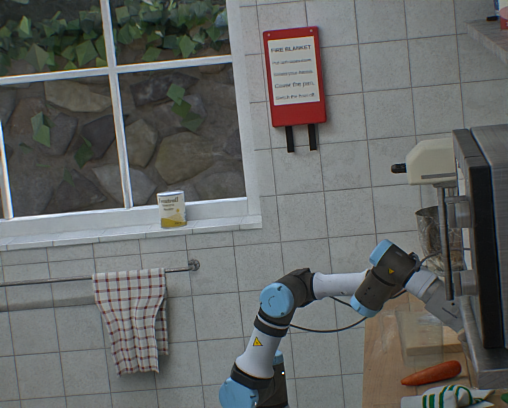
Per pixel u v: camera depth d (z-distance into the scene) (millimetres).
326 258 4791
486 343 2227
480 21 4466
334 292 3347
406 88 4682
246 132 4892
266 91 4718
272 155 4750
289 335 4843
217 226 4796
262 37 4691
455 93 4673
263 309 3289
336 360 4844
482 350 2280
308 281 3361
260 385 3342
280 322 3301
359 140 4721
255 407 3353
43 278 4875
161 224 4865
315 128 4725
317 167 4745
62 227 4993
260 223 4783
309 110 4672
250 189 4922
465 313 2525
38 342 4913
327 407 4873
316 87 4658
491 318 2220
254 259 4810
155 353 4816
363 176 4739
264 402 3470
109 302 4799
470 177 2188
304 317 4829
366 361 3827
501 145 2373
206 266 4826
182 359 4884
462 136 2558
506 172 2181
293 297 3280
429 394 3292
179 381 4897
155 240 4825
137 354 4824
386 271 3168
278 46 4646
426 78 4672
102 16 4879
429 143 4466
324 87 4702
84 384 4924
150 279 4775
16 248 4860
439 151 4413
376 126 4709
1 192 5002
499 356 2236
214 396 4896
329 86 4700
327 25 4669
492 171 2183
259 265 4812
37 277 4876
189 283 4840
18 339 4916
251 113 4733
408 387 3556
